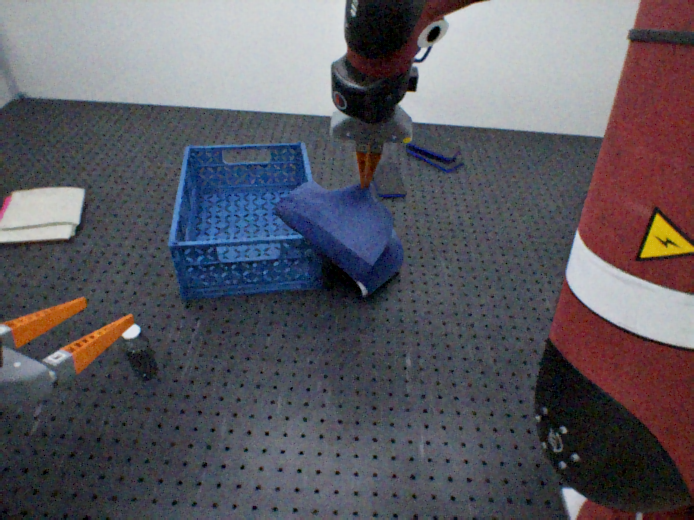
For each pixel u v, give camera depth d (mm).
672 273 215
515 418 688
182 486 586
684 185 199
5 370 449
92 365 710
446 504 590
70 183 1071
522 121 1411
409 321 819
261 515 567
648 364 239
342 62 559
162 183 1093
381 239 791
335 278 889
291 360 742
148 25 1256
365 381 721
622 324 241
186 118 1352
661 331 229
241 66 1326
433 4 486
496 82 1334
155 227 970
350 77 546
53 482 578
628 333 241
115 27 1261
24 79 1364
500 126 1425
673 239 209
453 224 1042
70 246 910
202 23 1250
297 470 612
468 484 611
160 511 562
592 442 281
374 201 785
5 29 1269
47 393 468
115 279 850
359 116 579
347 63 558
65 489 573
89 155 1168
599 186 243
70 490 572
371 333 793
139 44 1291
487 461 636
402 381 725
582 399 277
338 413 677
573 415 286
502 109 1388
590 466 291
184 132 1287
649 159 209
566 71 1306
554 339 297
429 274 913
